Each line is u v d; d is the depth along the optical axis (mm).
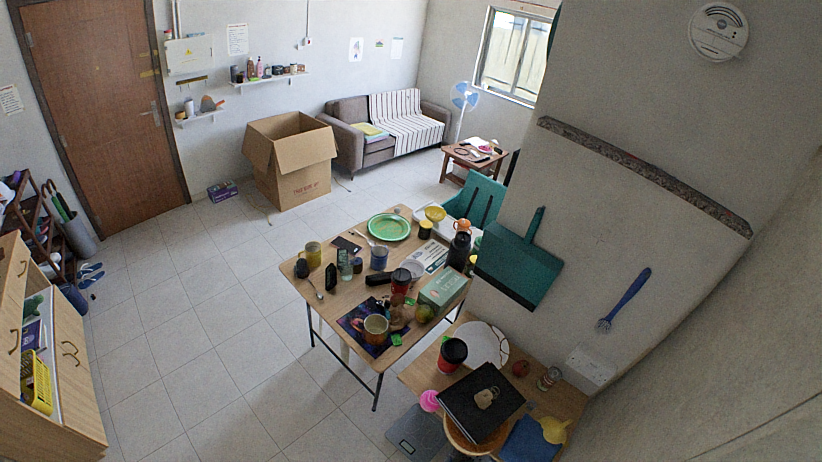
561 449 742
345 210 2989
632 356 732
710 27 370
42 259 1304
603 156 626
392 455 1364
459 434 744
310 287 1289
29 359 808
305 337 1862
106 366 1337
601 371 781
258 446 1274
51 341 987
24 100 1186
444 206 1925
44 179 1511
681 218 540
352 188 3317
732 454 241
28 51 1075
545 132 703
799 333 235
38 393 758
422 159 4106
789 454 186
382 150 3498
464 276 1363
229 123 2684
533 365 984
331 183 3345
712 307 521
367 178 3524
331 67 3232
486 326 1080
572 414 836
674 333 649
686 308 583
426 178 3702
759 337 316
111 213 2107
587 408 920
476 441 698
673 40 454
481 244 927
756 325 338
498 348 1018
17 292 830
